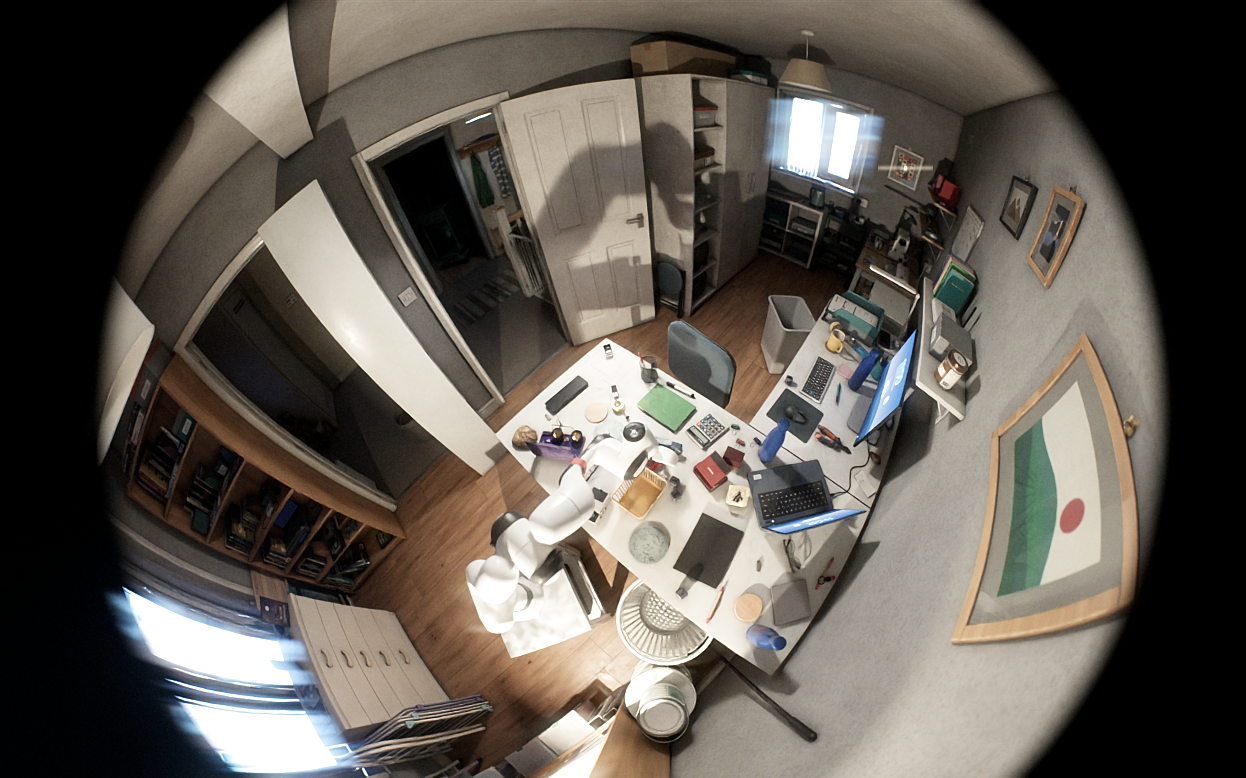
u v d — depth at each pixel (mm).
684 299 2590
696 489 1131
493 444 1981
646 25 902
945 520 486
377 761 420
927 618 342
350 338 916
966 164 801
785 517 1013
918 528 597
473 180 2925
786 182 2714
